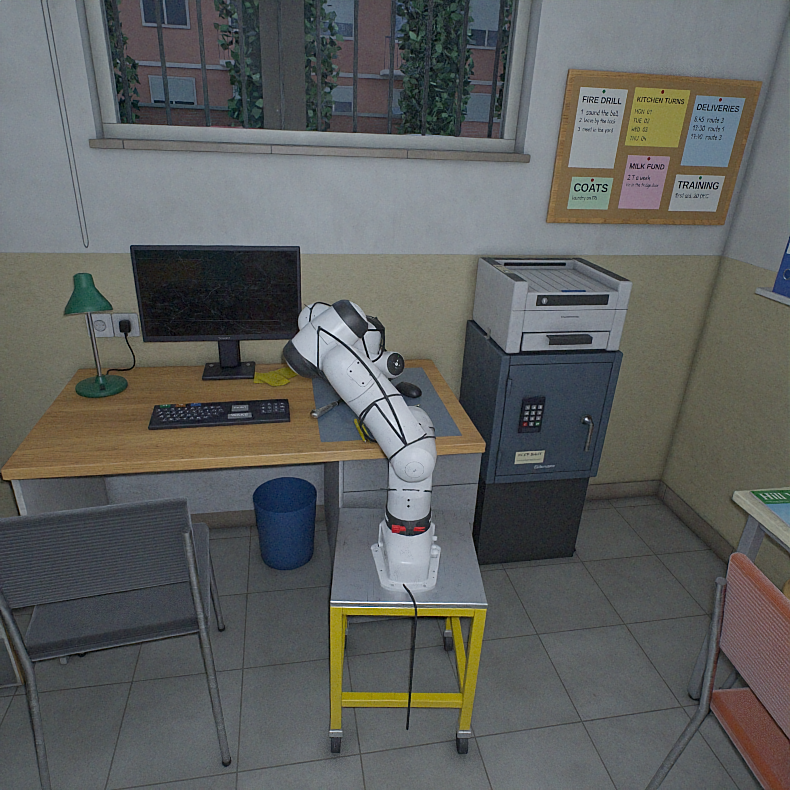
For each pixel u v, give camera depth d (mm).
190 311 1927
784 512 1463
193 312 1930
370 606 1412
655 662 1949
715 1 1975
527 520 2289
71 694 1757
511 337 1924
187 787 1528
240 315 1962
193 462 1593
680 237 2314
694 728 1354
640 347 2493
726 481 2403
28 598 1245
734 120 2139
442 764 1610
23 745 1611
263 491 2319
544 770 1606
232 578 2224
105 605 1475
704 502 2535
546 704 1791
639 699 1819
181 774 1558
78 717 1692
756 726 1244
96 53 1810
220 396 1949
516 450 2112
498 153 2041
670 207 2236
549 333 1941
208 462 1601
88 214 1911
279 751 1625
